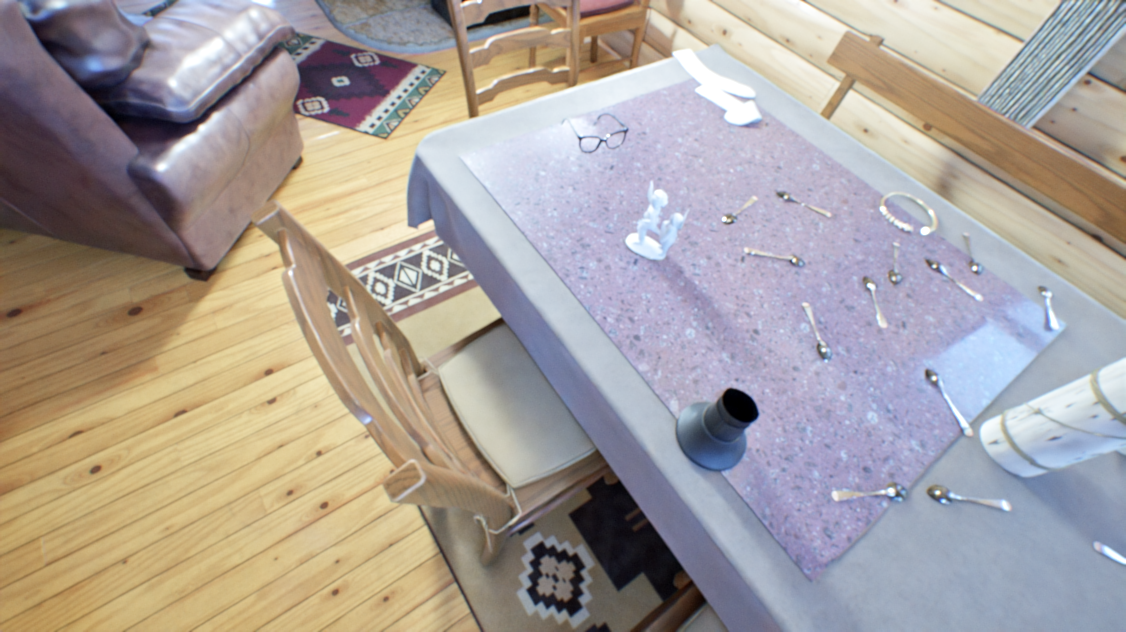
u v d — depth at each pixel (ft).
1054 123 4.908
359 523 4.592
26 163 4.445
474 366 3.734
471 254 3.842
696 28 7.926
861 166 4.241
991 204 5.615
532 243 3.400
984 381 3.050
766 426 2.758
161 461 4.762
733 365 2.970
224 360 5.418
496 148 3.951
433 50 9.339
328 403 5.236
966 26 5.168
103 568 4.229
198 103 4.856
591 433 3.291
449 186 3.636
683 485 2.520
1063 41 4.322
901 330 3.229
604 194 3.743
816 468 2.640
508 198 3.634
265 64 5.702
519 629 4.197
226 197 5.803
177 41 4.890
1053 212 5.263
